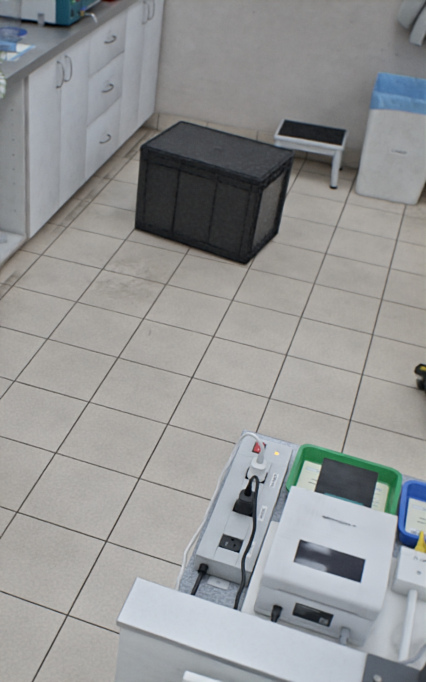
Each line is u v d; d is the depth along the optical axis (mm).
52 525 2580
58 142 3681
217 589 1295
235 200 3645
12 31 3410
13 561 2469
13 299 3523
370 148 4216
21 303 3502
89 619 2324
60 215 4105
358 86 4386
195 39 4554
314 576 1055
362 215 4233
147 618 985
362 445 2909
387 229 4130
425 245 4022
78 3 3476
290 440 2915
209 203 3725
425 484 1435
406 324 3493
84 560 2481
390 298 3643
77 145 3903
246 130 4760
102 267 3745
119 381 3129
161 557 2500
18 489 2691
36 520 2593
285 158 3701
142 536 2560
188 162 3663
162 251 3873
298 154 4733
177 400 3058
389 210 4290
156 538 2556
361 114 4471
